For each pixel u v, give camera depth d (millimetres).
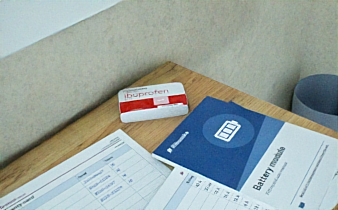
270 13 1035
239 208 464
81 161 548
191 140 549
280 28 1114
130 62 703
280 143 534
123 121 611
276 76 1223
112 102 658
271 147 529
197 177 505
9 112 556
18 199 503
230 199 475
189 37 807
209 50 882
